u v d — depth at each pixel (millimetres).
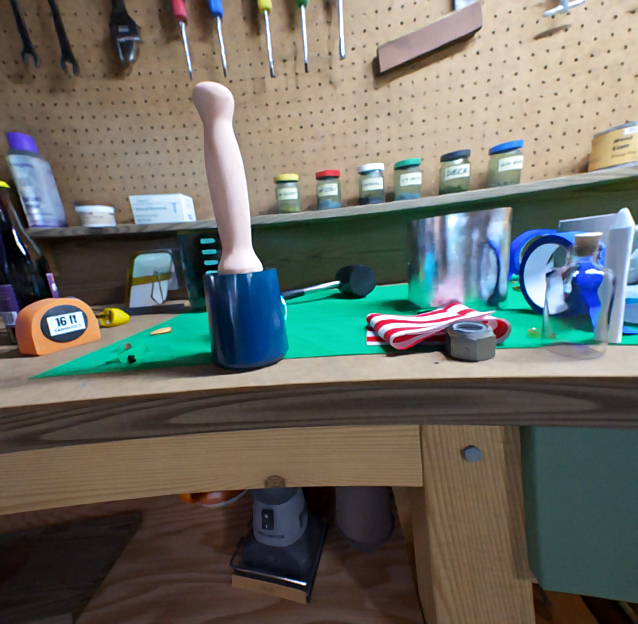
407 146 783
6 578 534
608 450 294
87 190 861
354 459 336
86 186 859
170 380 316
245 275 302
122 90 810
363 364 309
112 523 592
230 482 351
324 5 747
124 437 304
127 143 831
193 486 355
